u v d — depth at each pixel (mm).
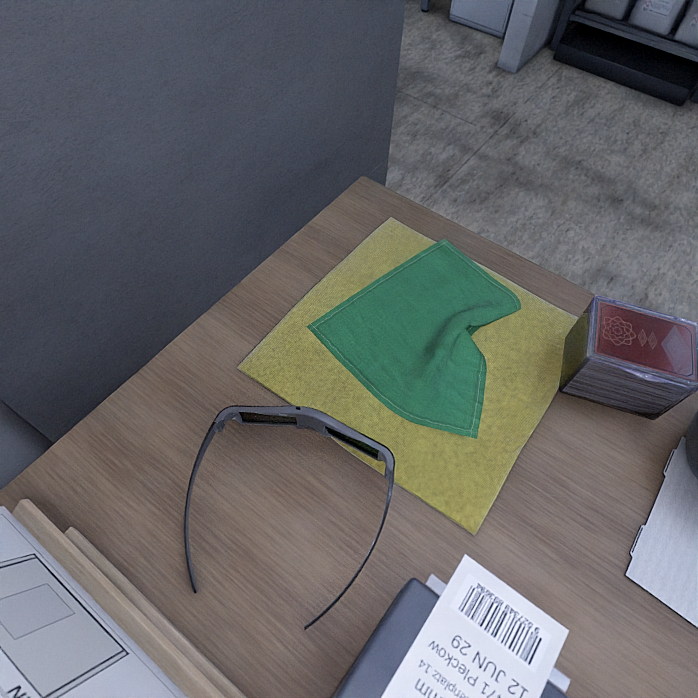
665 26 2281
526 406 489
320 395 489
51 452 453
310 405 482
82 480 440
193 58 845
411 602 329
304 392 490
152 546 413
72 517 423
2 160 684
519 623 323
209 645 376
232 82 941
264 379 496
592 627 390
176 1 767
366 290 561
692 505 441
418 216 632
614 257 1770
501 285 565
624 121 2217
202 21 822
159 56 792
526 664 311
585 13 2420
